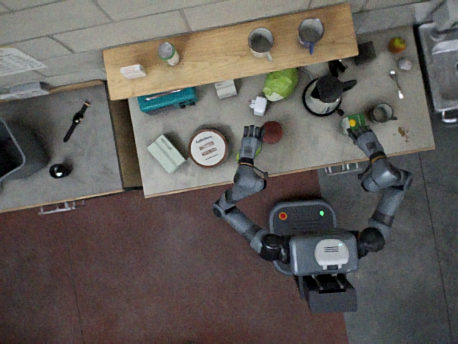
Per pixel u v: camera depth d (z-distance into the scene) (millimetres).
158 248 3048
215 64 1692
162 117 2150
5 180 1994
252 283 3001
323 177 2983
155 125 2152
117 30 1559
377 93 2084
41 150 2151
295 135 2106
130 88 1712
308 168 2099
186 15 1529
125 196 3070
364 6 1755
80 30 1503
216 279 3018
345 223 2968
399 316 2933
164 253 3045
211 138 2058
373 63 2088
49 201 2180
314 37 1666
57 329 3085
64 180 2177
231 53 1689
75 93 2181
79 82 2129
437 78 2224
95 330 3067
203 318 3019
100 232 3077
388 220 1914
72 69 1910
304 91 2086
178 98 1991
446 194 2928
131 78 1694
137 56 1713
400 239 2942
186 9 1478
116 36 1614
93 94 2175
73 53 1726
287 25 1676
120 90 1715
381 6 1778
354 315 2953
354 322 2952
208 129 2059
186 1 1416
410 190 2944
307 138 2102
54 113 2186
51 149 2184
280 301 2987
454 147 2930
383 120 2077
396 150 2074
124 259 3063
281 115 2112
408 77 2076
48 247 3100
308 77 2107
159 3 1396
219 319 3012
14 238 3117
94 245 3078
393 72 2079
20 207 2189
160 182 2145
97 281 3072
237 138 2124
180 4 1431
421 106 2070
